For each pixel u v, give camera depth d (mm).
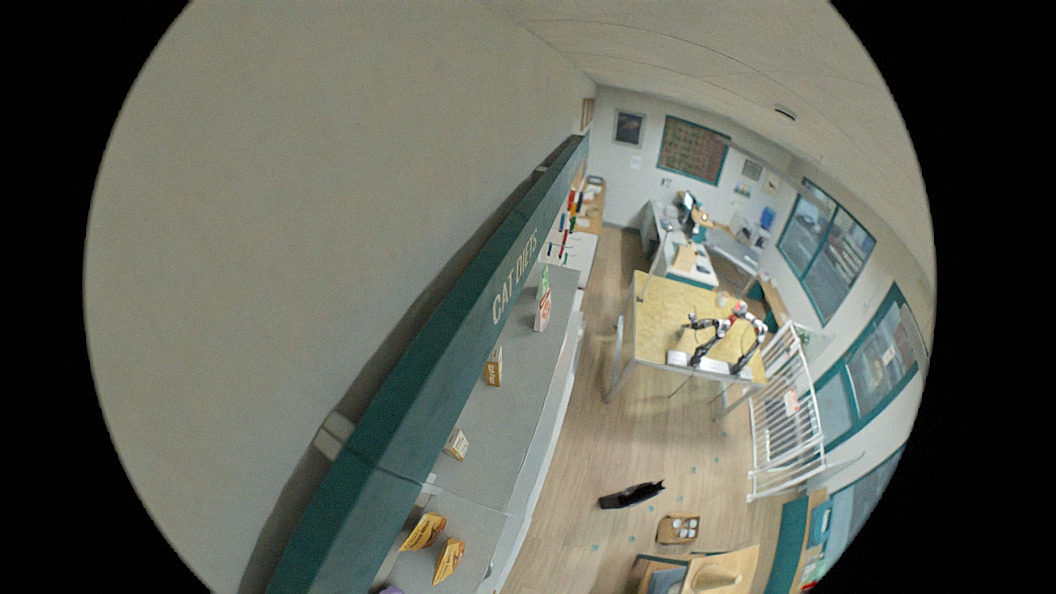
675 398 2154
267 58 87
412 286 407
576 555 1196
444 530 510
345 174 228
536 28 489
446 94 338
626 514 1407
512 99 573
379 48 190
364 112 218
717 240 2960
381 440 246
